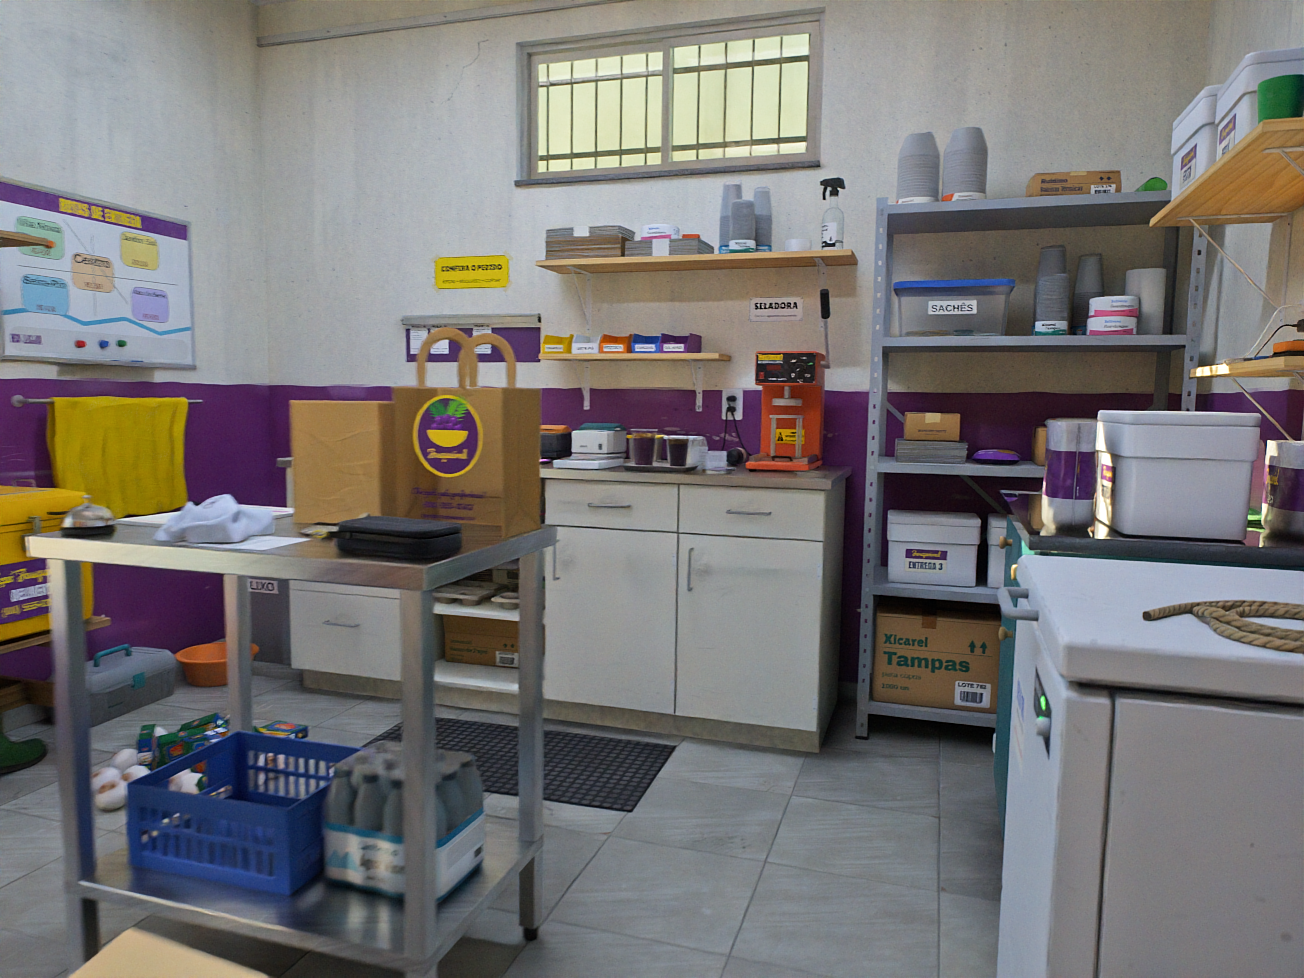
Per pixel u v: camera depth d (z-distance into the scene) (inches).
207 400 149.07
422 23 146.14
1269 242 89.02
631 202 138.97
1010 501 87.18
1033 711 49.51
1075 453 66.24
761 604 113.20
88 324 127.23
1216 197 77.86
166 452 136.89
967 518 117.63
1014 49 121.09
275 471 163.53
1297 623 42.66
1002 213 112.27
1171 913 39.02
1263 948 38.06
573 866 86.64
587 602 120.36
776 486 110.44
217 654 146.29
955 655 117.20
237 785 79.21
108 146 129.56
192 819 66.71
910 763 112.52
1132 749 38.90
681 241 128.00
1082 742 39.48
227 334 152.61
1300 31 83.48
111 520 65.43
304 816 66.03
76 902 66.67
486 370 148.98
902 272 127.95
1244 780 37.70
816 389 125.69
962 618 117.54
